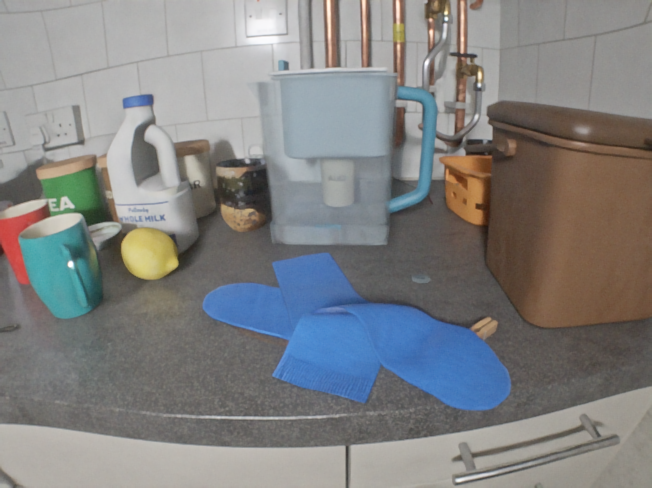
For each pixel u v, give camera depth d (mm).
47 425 222
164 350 274
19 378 226
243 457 294
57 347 266
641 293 255
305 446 229
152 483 322
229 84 672
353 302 328
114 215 552
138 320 312
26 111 648
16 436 288
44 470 317
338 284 364
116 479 321
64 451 299
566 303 264
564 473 367
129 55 626
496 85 692
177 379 244
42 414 216
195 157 541
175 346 279
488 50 659
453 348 253
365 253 437
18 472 318
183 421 215
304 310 319
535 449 325
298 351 260
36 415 217
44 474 321
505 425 296
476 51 660
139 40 615
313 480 316
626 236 230
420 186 450
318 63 665
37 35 583
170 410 216
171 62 643
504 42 631
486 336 277
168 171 417
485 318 288
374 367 253
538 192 253
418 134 735
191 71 655
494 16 626
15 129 662
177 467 304
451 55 561
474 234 482
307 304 328
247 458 295
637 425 348
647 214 220
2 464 310
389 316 277
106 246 468
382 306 278
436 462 314
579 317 270
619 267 244
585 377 222
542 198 248
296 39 642
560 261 247
